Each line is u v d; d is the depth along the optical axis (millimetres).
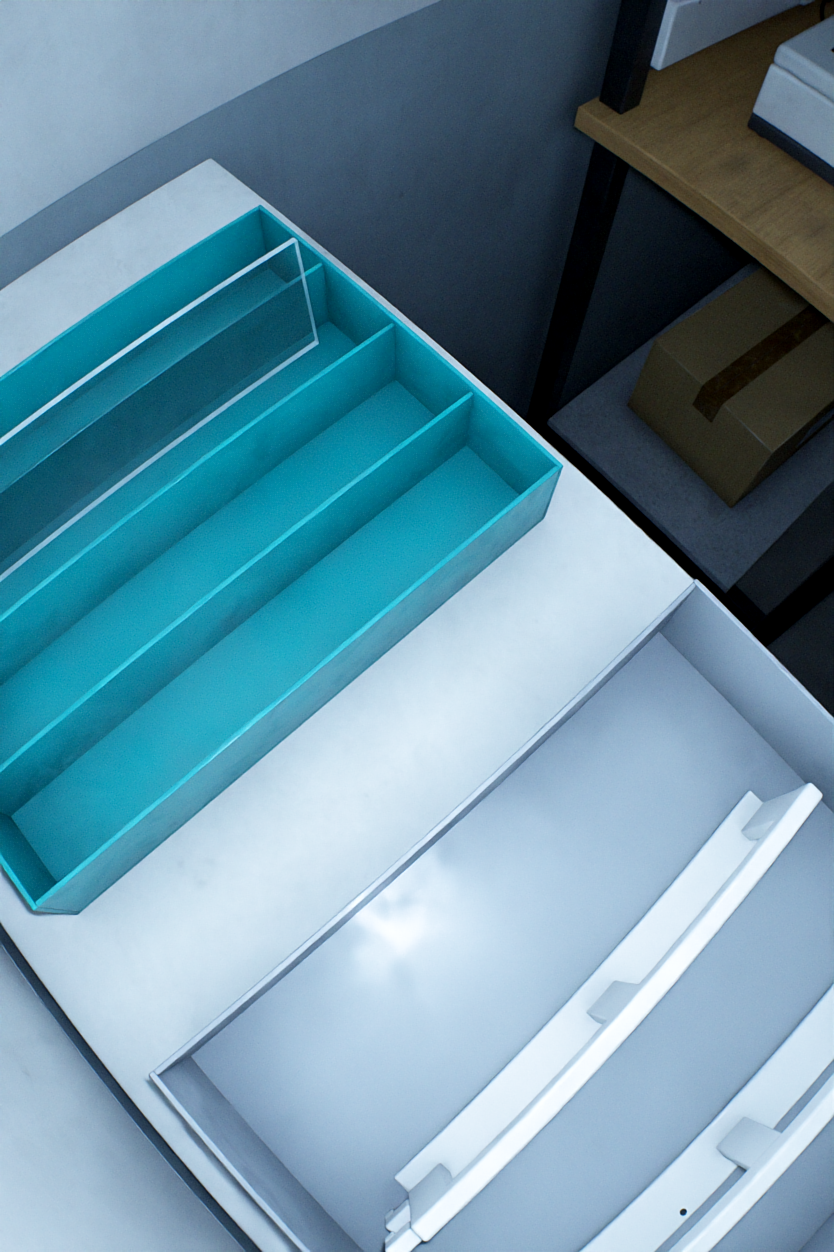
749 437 1340
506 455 475
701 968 408
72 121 540
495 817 434
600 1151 378
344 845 433
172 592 474
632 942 409
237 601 442
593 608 477
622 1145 379
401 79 733
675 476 1524
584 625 474
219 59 583
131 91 554
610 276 1454
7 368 532
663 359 1399
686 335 1391
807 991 403
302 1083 390
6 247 586
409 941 414
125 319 495
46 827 430
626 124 925
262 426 457
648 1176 373
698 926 357
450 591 466
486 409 458
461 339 1249
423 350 468
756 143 923
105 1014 402
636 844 430
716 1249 359
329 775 445
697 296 1902
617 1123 383
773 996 402
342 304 507
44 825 430
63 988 406
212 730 449
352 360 470
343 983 406
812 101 827
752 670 414
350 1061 394
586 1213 367
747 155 914
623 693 457
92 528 488
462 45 746
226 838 434
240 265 531
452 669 465
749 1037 396
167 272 490
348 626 468
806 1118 328
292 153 721
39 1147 288
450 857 428
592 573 484
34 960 410
